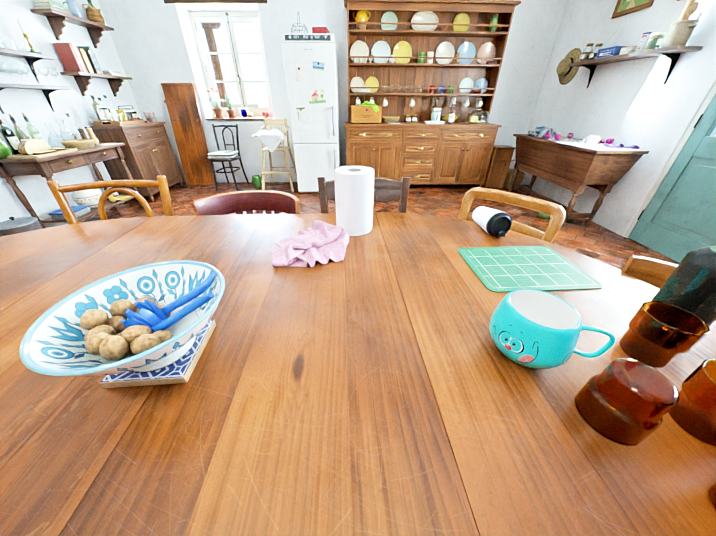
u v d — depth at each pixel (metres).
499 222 0.845
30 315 0.543
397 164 3.742
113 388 0.406
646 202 2.399
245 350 0.470
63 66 2.694
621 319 0.539
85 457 0.325
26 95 2.401
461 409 0.380
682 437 0.346
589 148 2.362
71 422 0.361
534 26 3.343
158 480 0.306
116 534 0.267
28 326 0.517
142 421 0.364
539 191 3.777
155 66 3.463
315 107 3.181
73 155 2.425
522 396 0.397
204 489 0.300
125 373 0.411
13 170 2.177
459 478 0.310
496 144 4.110
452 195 3.739
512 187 3.696
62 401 0.387
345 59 3.484
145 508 0.285
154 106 3.710
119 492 0.296
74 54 2.652
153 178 3.464
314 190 3.733
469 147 3.642
